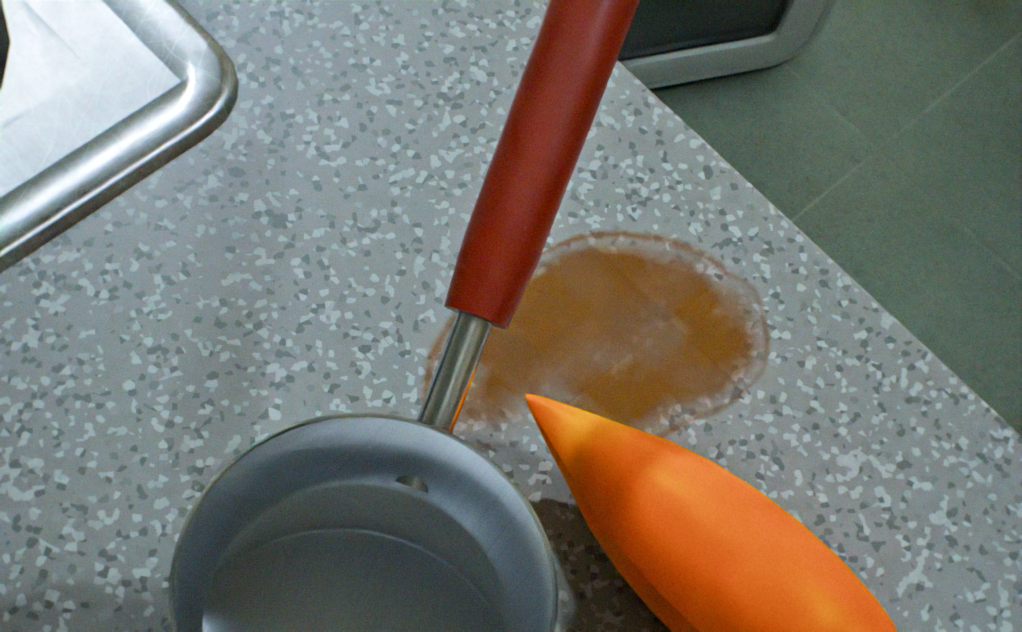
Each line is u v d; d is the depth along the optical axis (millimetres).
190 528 363
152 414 467
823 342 505
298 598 447
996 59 1719
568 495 473
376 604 449
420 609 450
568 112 396
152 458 461
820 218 1608
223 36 523
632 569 440
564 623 457
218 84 511
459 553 431
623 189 519
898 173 1642
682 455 444
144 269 485
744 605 425
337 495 410
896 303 1579
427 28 535
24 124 498
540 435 479
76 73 508
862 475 488
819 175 1629
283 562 450
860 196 1625
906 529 482
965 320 1581
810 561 430
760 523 433
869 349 506
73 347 472
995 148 1671
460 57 532
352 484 398
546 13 403
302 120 514
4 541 446
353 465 392
